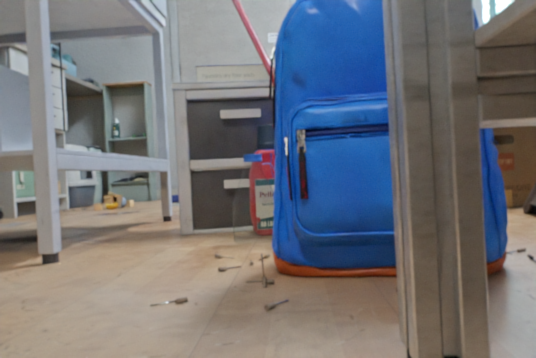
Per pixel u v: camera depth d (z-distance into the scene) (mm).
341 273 684
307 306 546
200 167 1324
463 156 315
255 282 678
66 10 1592
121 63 3918
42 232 947
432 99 326
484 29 300
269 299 586
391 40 346
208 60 3890
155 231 1459
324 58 672
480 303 315
